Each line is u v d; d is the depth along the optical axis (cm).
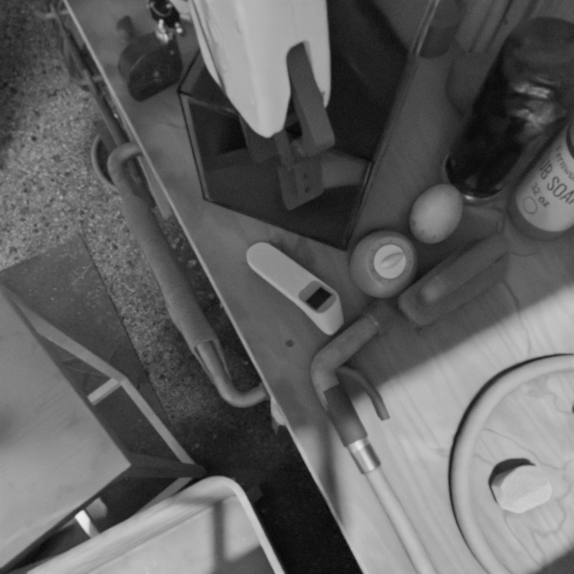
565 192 47.1
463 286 49.5
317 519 129.7
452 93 57.9
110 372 112.5
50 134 153.2
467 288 49.4
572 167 44.7
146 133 55.8
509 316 52.9
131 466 60.1
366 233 54.4
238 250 52.9
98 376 135.2
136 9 60.1
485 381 50.9
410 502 47.4
